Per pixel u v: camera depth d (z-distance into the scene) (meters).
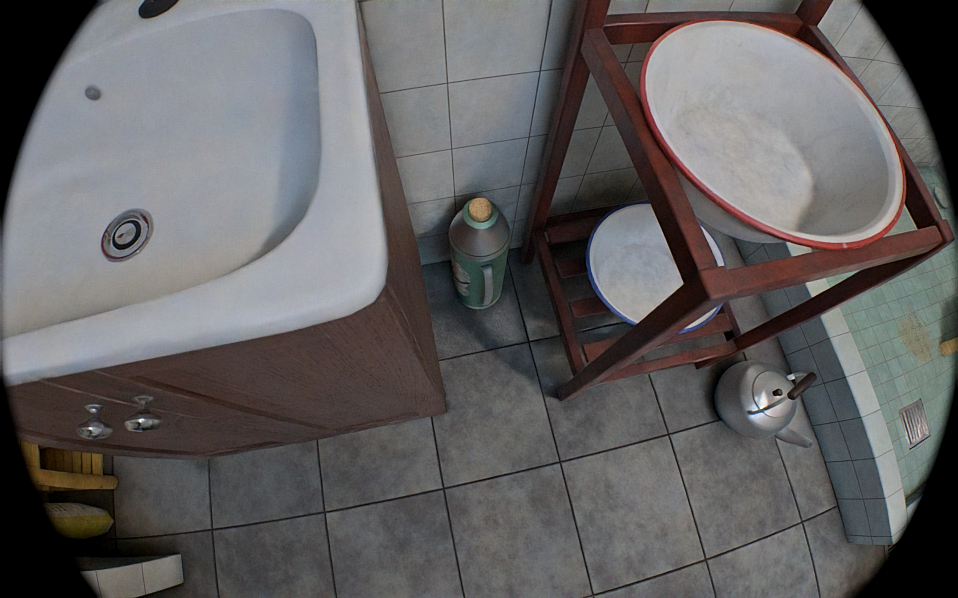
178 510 0.935
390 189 0.491
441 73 0.615
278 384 0.449
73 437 0.506
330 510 0.955
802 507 0.956
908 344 0.990
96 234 0.418
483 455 1.002
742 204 0.546
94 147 0.429
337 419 0.755
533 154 0.838
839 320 0.949
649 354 1.099
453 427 1.025
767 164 0.573
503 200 0.969
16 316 0.378
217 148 0.454
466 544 0.931
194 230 0.420
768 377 0.939
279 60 0.402
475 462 0.996
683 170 0.432
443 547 0.927
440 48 0.575
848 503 0.916
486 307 1.133
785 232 0.407
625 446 1.018
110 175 0.442
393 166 0.649
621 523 0.950
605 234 0.904
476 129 0.741
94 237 0.417
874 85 0.795
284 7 0.352
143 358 0.250
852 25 0.625
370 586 0.893
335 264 0.255
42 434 0.455
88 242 0.415
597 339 1.113
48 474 0.727
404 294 0.408
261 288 0.248
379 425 0.898
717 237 1.234
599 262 0.933
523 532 0.942
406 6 0.506
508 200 0.973
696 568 0.910
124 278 0.399
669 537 0.938
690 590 0.892
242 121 0.453
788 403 0.917
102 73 0.362
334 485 0.971
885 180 0.458
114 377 0.304
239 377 0.397
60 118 0.383
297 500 0.957
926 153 1.142
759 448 1.012
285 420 0.630
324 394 0.541
